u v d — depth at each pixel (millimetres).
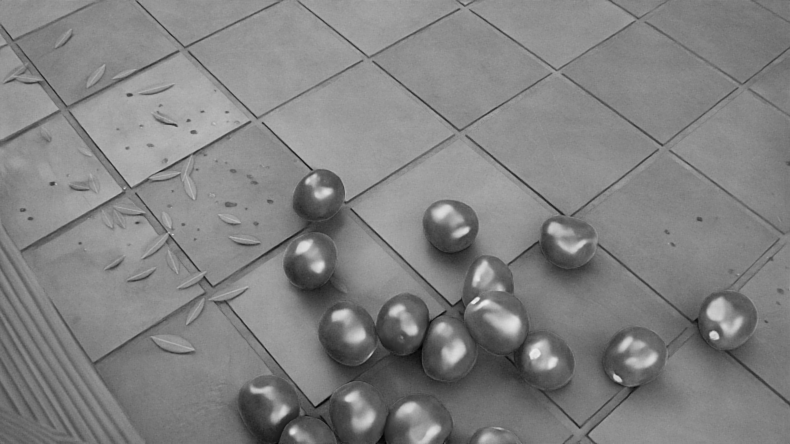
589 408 848
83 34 1225
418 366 878
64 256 963
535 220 1005
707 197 1032
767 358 885
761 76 1186
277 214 1007
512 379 869
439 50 1205
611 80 1169
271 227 994
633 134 1101
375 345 859
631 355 827
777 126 1116
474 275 884
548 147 1083
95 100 1133
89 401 607
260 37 1220
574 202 1024
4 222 994
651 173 1057
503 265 891
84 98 1137
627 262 967
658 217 1011
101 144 1079
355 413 776
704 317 867
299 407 806
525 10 1269
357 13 1258
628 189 1039
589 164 1065
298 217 1004
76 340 642
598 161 1068
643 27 1249
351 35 1224
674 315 924
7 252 694
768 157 1078
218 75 1166
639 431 831
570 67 1190
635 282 952
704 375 872
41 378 618
